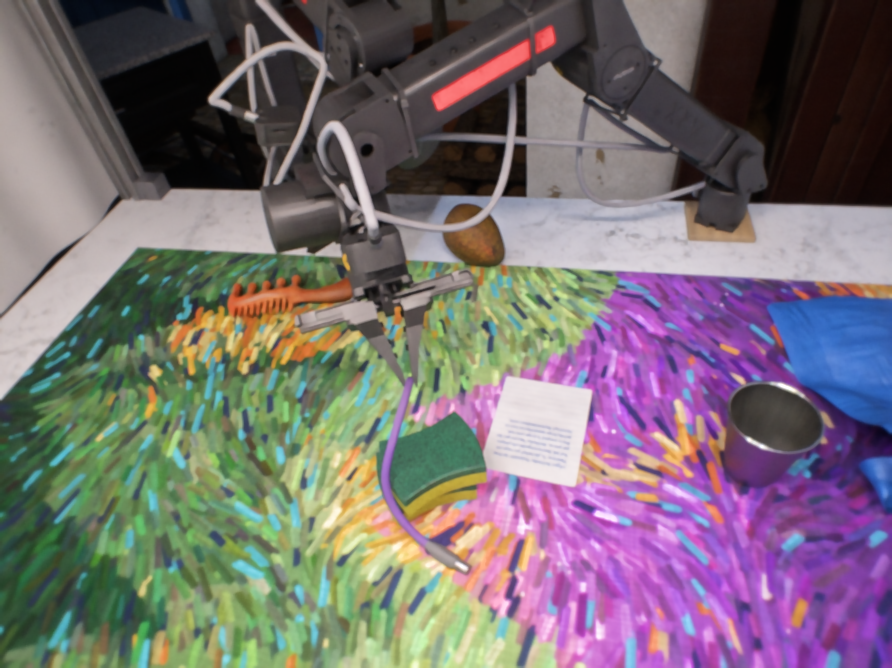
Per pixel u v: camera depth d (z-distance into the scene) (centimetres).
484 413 62.6
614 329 69.4
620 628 46.3
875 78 113.6
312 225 52.4
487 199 92.0
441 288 55.9
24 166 86.3
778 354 64.2
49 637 50.3
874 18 106.6
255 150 229.3
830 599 46.2
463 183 227.7
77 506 59.5
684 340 67.0
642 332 68.6
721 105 127.2
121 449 64.2
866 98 116.5
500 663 45.4
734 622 45.7
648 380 63.5
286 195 51.6
